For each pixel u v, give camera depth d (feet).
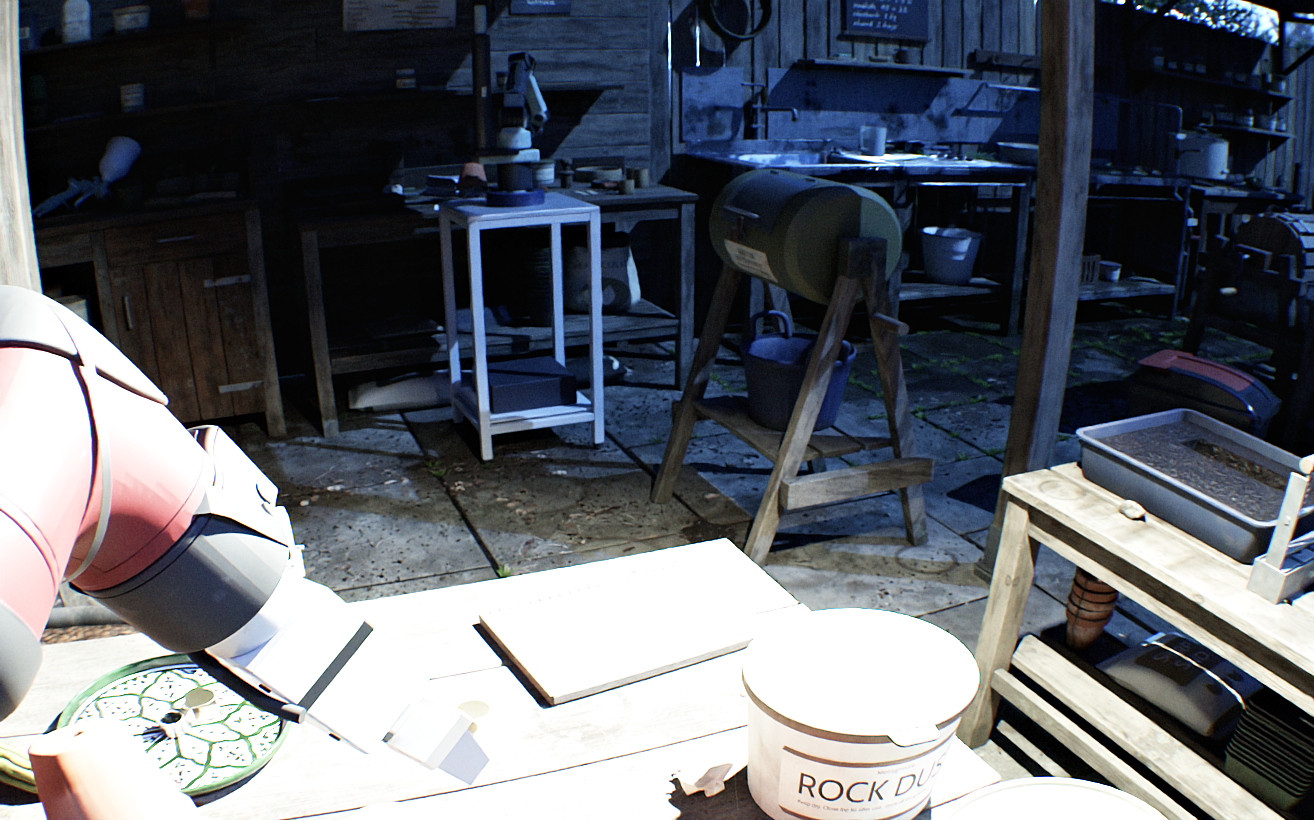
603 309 12.105
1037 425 7.052
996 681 5.463
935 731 1.865
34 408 0.950
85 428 1.026
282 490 9.561
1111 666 5.140
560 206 9.502
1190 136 16.176
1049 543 4.923
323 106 11.467
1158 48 15.436
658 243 14.157
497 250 13.062
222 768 2.226
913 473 7.753
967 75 14.814
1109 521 4.580
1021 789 1.678
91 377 1.054
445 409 11.715
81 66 10.127
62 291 11.149
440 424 11.252
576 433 10.956
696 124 13.588
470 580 7.943
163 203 9.482
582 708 2.568
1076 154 6.222
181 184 9.955
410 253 12.660
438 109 12.016
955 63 14.649
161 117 10.786
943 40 14.416
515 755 2.377
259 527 1.291
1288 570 3.686
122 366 1.137
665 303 14.566
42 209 9.955
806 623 2.284
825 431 8.174
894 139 14.781
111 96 10.435
